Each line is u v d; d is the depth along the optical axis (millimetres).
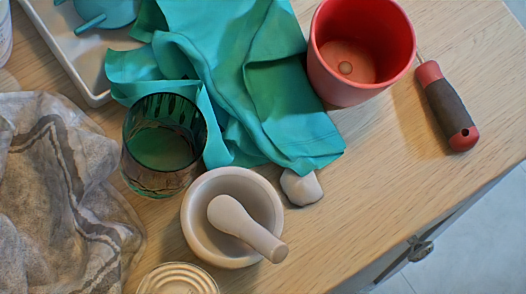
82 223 1220
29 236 1202
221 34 1264
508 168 1320
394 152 1303
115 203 1233
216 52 1254
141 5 1277
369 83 1315
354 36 1319
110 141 1203
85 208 1225
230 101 1246
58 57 1263
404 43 1258
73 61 1275
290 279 1242
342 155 1292
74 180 1188
